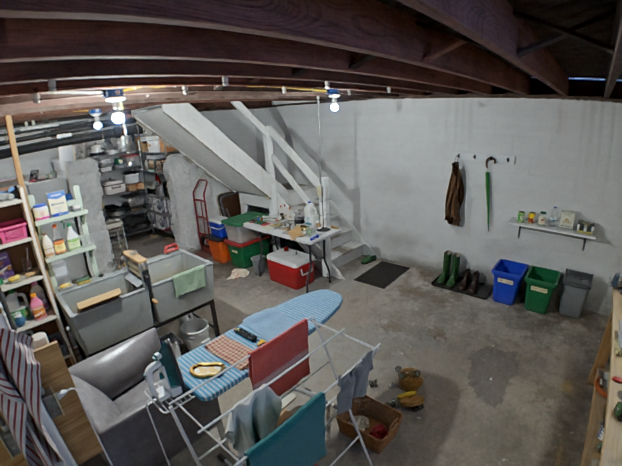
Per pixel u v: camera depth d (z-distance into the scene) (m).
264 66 1.827
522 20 1.261
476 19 0.848
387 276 4.649
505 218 3.906
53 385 1.229
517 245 3.890
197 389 1.580
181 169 5.375
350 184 5.250
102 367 1.999
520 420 2.266
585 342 2.995
